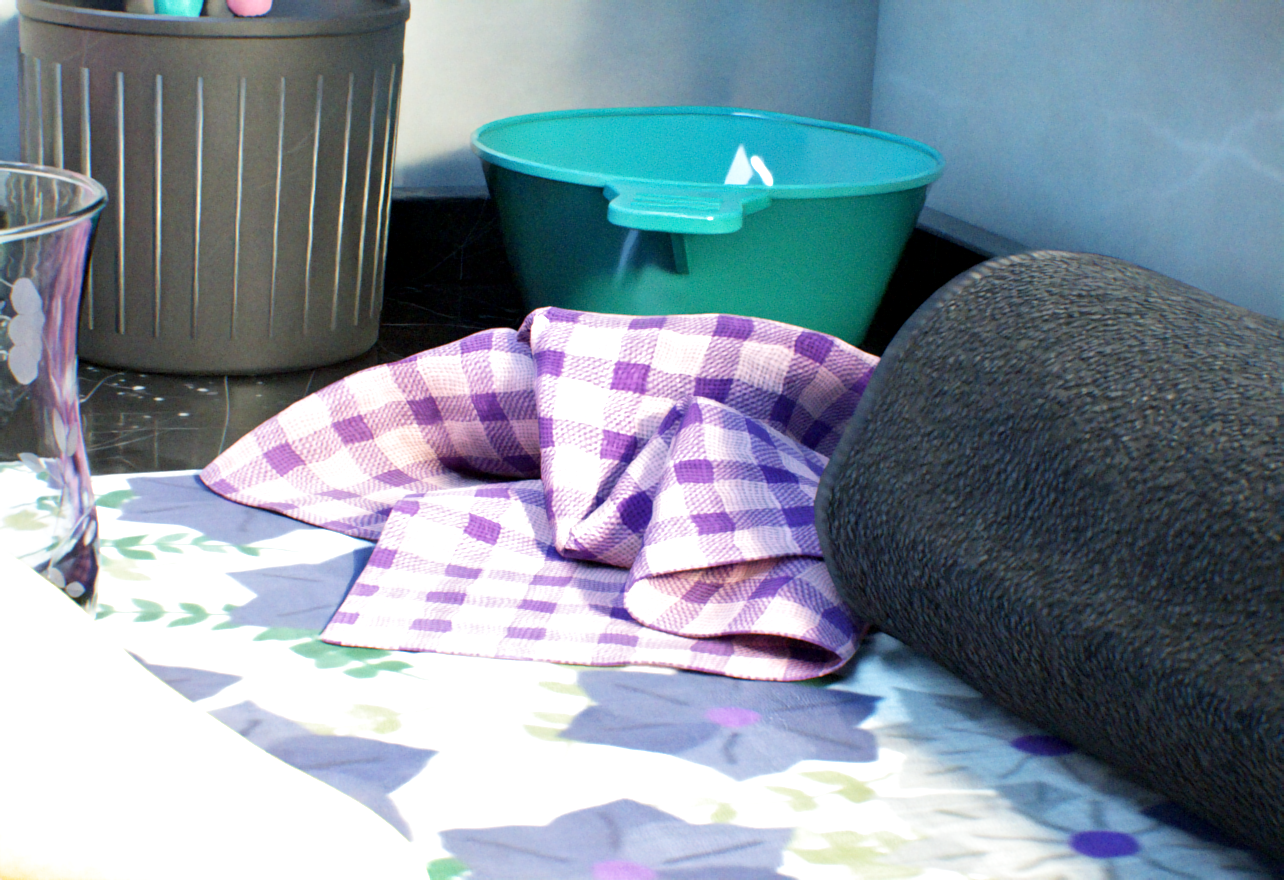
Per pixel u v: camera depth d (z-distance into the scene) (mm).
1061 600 547
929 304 616
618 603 655
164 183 817
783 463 676
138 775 453
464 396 723
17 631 463
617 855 524
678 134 950
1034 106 926
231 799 454
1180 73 852
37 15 821
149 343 832
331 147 828
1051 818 551
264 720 579
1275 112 811
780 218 835
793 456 686
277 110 815
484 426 724
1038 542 559
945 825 545
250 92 811
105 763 453
